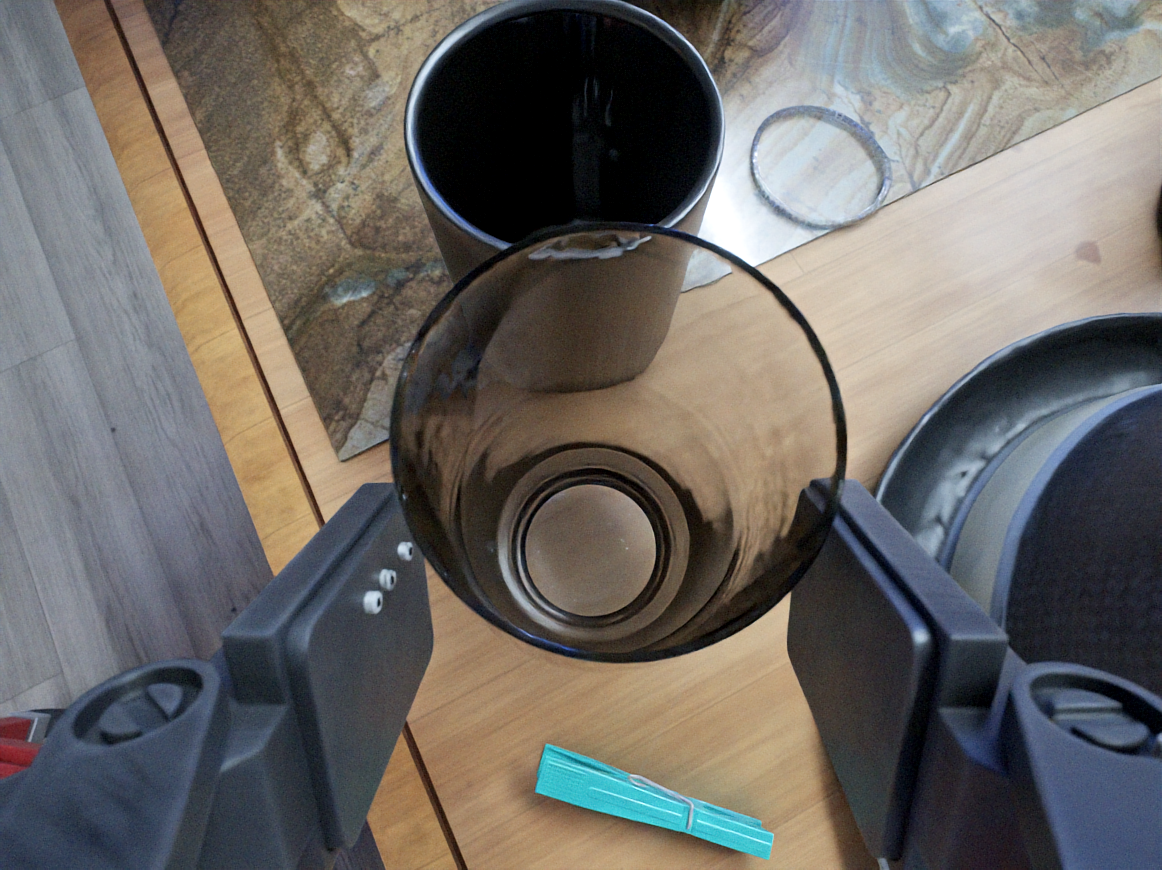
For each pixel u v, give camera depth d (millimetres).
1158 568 157
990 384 236
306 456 237
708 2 292
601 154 216
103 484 992
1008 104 279
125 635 935
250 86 278
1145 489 172
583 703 216
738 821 197
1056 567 183
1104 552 172
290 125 273
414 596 94
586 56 180
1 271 1084
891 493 224
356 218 261
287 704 61
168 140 273
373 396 242
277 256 257
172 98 278
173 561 963
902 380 248
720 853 205
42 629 936
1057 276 260
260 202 263
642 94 184
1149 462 177
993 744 55
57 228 1106
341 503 233
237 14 288
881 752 66
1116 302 257
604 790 194
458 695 217
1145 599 157
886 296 257
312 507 236
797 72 282
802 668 93
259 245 258
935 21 291
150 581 955
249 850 58
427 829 209
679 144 184
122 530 974
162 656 929
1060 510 193
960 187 270
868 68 283
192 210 269
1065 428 218
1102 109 281
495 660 220
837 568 78
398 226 261
